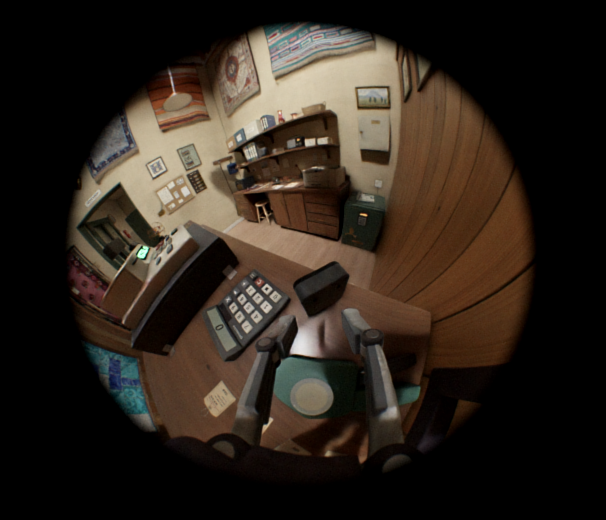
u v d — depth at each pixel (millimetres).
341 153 1059
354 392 86
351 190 1369
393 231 737
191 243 221
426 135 170
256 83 481
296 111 807
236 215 2516
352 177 1227
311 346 174
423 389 58
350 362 132
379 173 1001
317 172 1071
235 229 2438
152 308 133
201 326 214
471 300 61
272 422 77
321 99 597
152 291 143
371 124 593
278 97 677
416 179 353
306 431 63
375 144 735
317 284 146
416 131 239
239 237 2154
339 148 1020
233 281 301
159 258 172
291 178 1599
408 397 53
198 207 1682
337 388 95
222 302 239
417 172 335
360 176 1161
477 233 66
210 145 1286
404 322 159
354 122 695
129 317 80
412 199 414
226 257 299
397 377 98
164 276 170
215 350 174
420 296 221
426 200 270
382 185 1082
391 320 170
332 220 1335
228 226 2432
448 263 141
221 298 267
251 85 505
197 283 235
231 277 309
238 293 245
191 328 209
